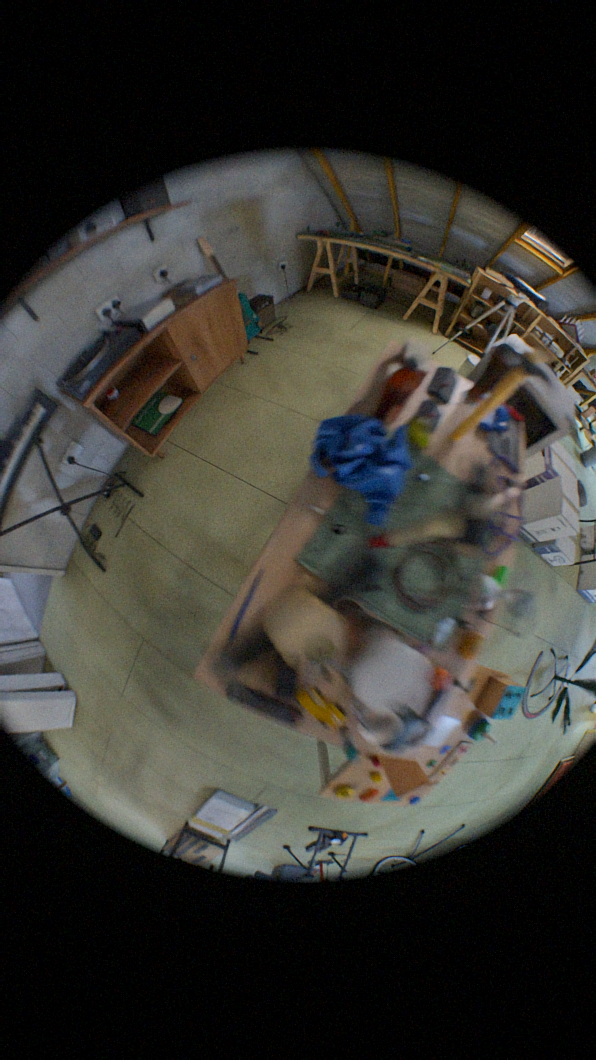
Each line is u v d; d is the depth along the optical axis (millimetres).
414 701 364
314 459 471
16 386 381
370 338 1638
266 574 441
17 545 655
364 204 852
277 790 766
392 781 329
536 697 852
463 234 735
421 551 445
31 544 766
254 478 1280
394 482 424
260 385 1460
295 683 361
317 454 467
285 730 921
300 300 1825
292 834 581
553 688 845
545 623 1028
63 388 557
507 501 486
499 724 834
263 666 112
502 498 454
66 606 1037
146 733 841
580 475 1378
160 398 1259
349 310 1777
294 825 628
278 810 692
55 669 875
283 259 1344
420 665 167
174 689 962
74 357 613
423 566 441
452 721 519
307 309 1764
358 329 1673
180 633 1057
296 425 1372
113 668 959
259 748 877
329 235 1135
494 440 526
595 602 935
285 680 361
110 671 950
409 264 1946
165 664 1002
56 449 784
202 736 881
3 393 327
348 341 1613
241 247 934
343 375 1494
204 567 1153
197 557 1166
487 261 938
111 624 1039
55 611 1015
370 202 791
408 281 1859
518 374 254
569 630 982
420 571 439
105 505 1234
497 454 513
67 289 319
